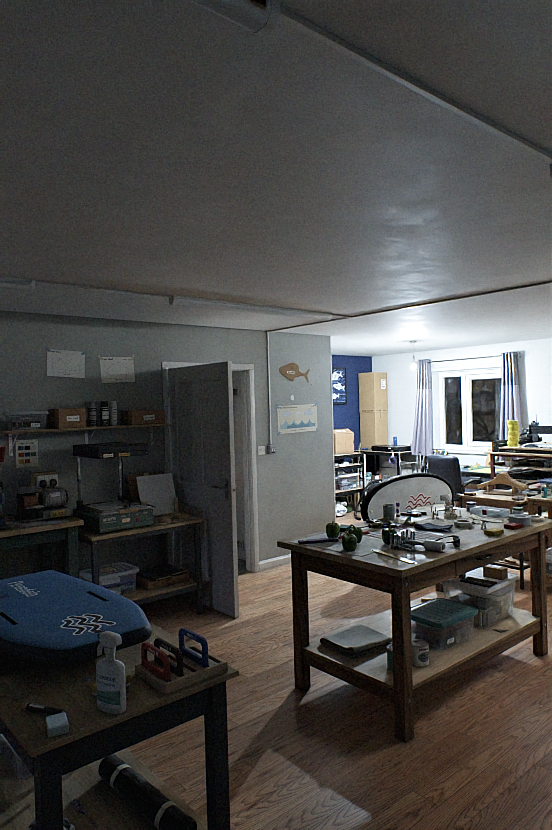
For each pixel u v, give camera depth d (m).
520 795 2.478
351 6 1.129
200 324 5.422
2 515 4.350
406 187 2.093
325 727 3.040
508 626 3.669
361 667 3.158
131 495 4.935
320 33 1.187
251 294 4.027
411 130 1.653
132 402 5.058
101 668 1.679
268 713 3.194
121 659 2.028
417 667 3.140
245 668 3.749
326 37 1.198
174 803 2.011
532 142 1.753
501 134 1.658
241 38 1.218
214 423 4.765
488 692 3.355
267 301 4.317
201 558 4.961
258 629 4.395
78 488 4.605
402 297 4.308
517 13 1.163
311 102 1.484
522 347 7.867
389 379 9.557
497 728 2.987
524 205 2.324
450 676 3.148
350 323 5.642
